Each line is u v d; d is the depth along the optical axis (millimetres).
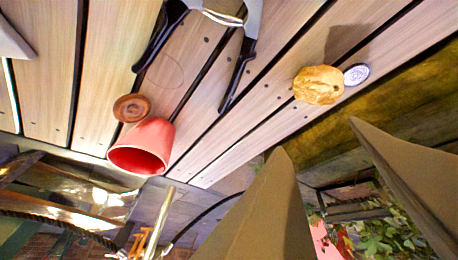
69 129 410
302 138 826
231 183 2249
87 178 2214
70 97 340
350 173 711
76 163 1962
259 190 57
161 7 228
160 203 2810
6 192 1452
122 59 280
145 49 253
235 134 404
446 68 524
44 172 1768
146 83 311
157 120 358
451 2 220
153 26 244
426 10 225
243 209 52
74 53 278
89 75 304
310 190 814
